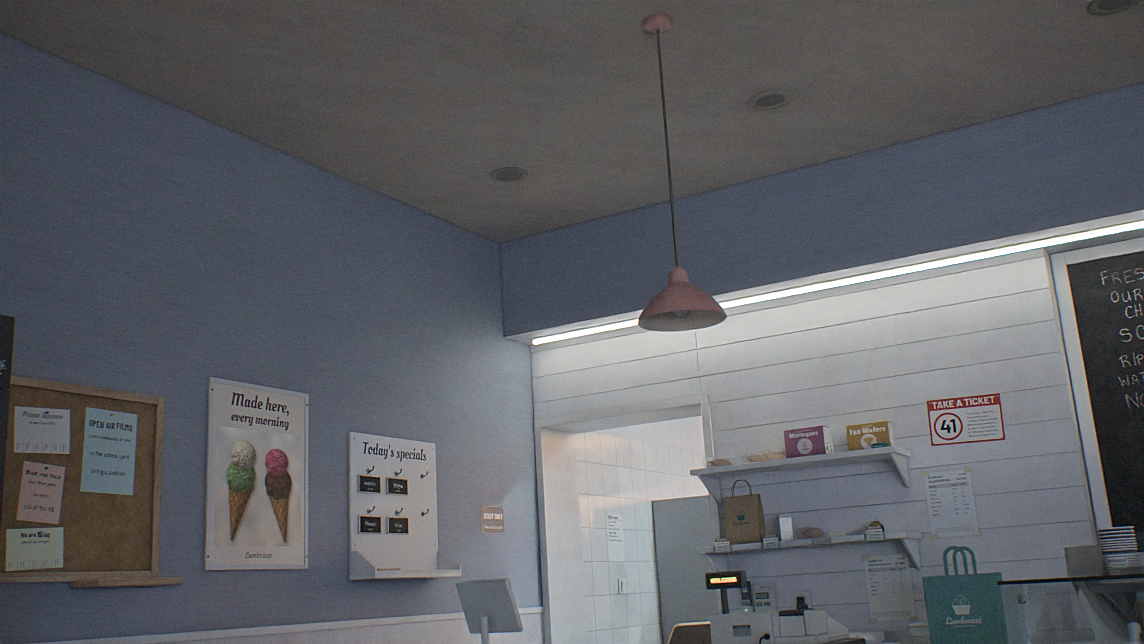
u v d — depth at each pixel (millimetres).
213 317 4390
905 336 5319
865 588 5197
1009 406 5017
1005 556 4910
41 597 3559
